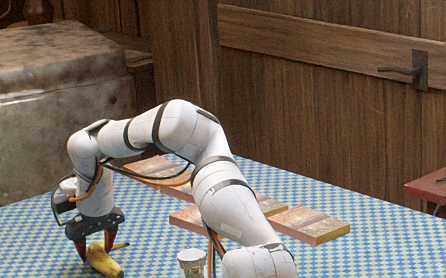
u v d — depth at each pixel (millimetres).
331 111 3839
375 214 2849
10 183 3775
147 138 2155
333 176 3916
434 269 2554
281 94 3957
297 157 3995
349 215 2845
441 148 3602
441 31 3477
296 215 2789
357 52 3673
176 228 2781
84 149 2333
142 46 4643
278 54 3885
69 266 2589
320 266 2574
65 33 4139
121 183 3065
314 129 3909
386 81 3660
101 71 3881
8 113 3708
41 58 3822
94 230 2525
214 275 2039
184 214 2803
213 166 2008
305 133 3940
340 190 3001
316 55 3782
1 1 5075
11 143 3740
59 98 3783
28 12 4852
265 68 3969
